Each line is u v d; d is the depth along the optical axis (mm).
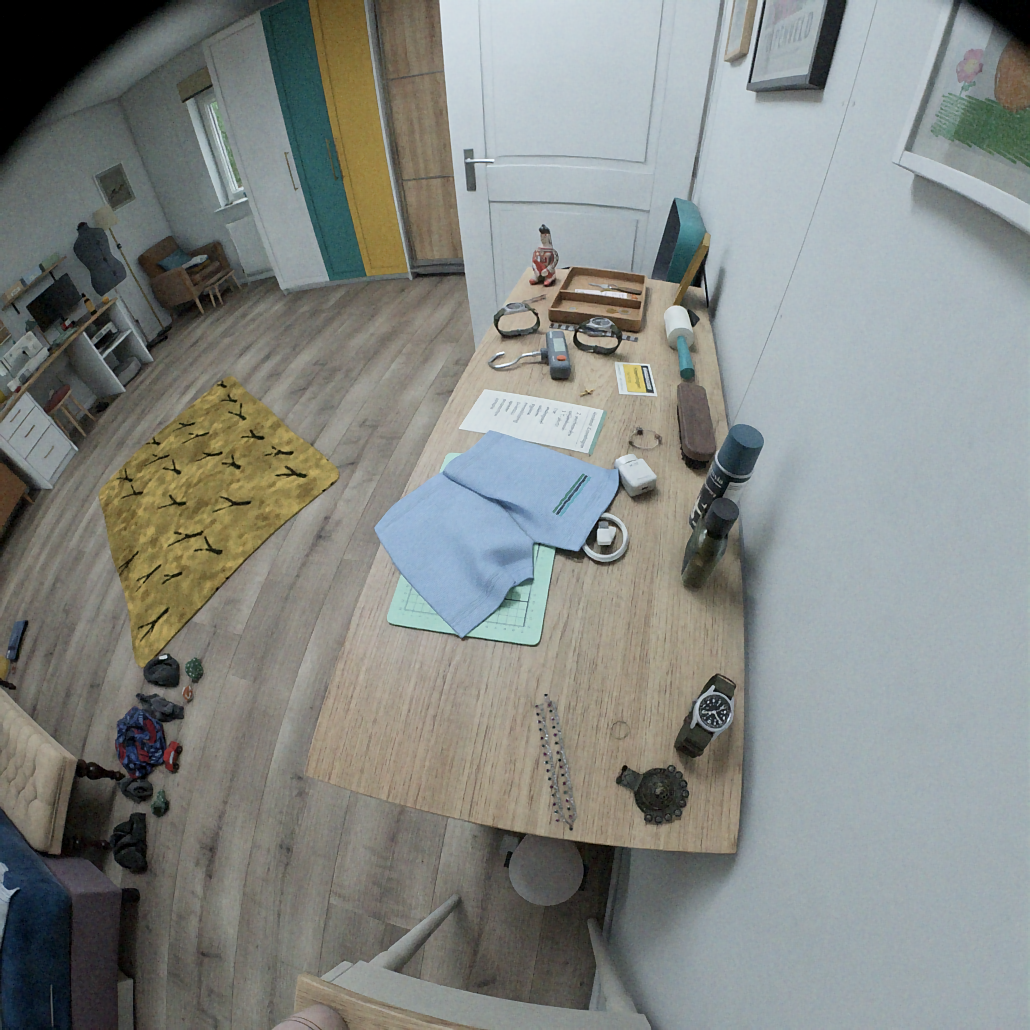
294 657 1307
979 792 135
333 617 1380
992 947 90
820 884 240
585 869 858
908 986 124
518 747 407
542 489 545
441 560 493
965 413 169
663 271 1357
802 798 302
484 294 1709
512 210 1327
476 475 541
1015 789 114
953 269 152
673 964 460
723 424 630
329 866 1016
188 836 986
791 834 302
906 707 207
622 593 487
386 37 969
